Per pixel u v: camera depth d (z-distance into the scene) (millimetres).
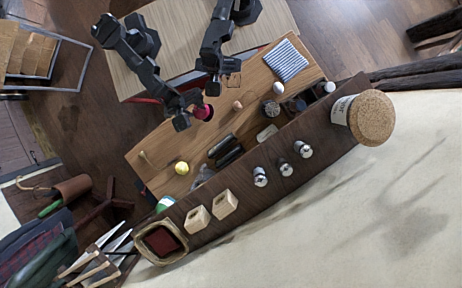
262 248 472
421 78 574
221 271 483
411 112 492
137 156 1010
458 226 171
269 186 620
